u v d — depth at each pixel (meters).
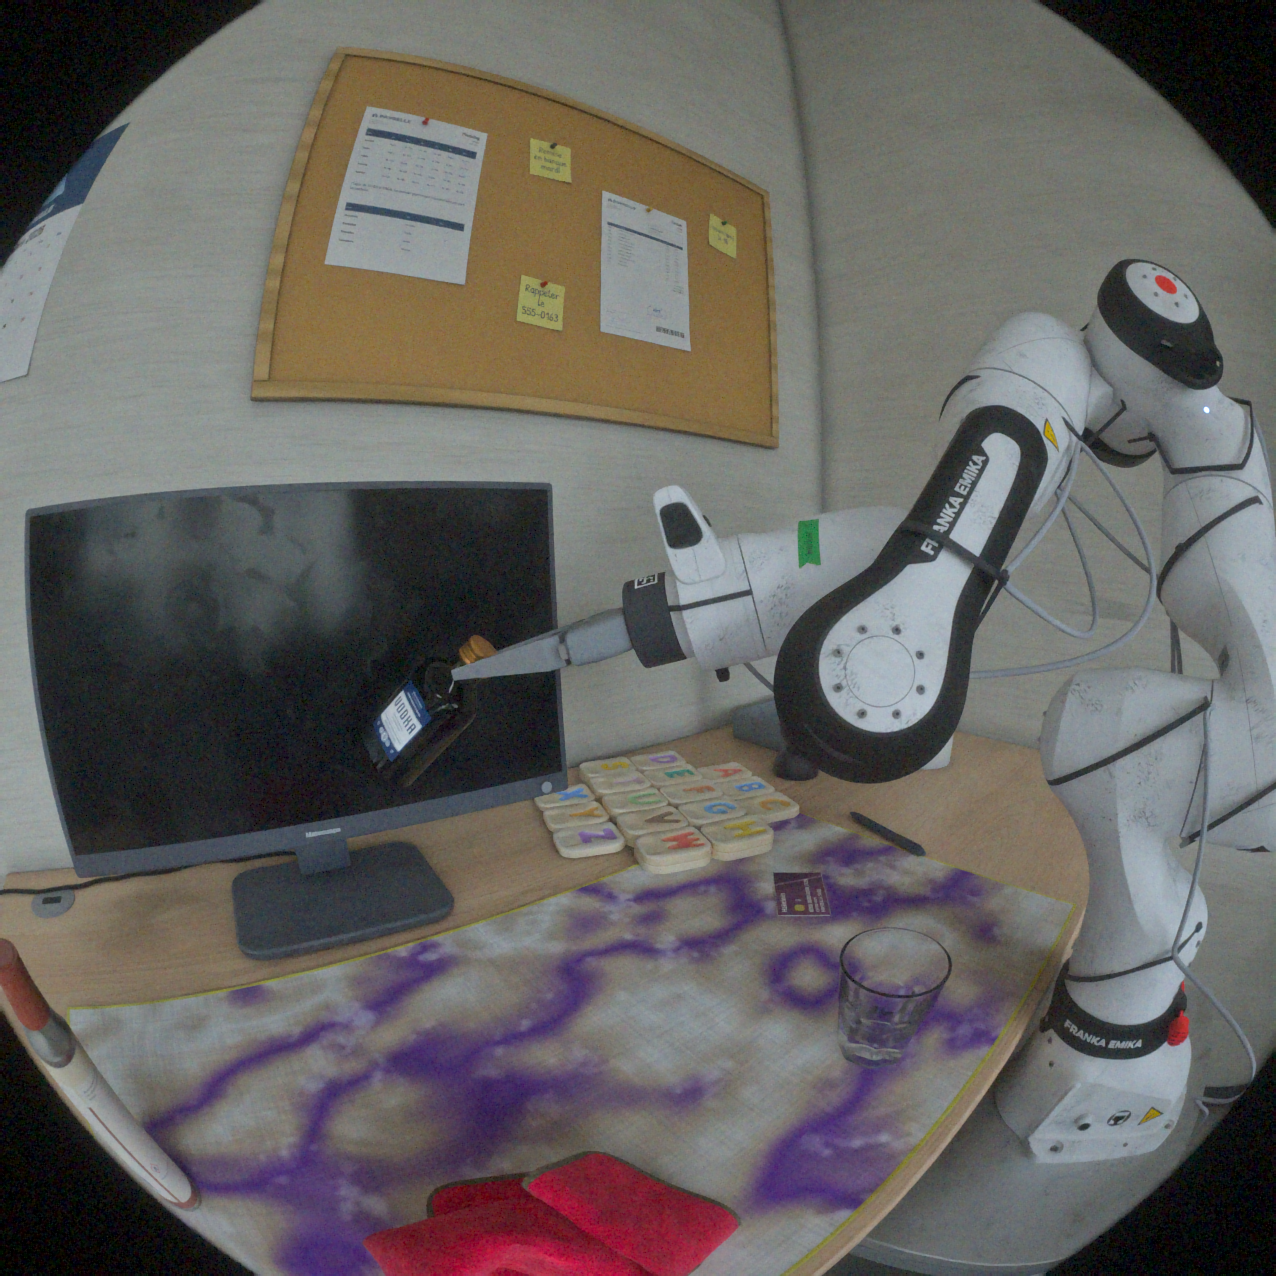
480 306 0.742
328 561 0.491
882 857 0.655
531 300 0.789
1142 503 0.784
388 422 0.706
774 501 1.207
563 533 0.904
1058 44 0.525
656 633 0.410
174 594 0.406
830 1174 0.255
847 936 0.512
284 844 0.474
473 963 0.473
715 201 0.984
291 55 0.440
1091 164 0.661
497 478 0.821
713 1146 0.288
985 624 1.053
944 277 0.990
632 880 0.628
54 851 0.451
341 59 0.486
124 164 0.344
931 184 0.947
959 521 0.299
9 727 0.410
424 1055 0.355
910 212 1.005
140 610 0.387
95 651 0.361
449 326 0.720
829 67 1.022
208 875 0.541
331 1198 0.206
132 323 0.456
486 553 0.584
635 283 0.898
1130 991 0.279
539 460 0.859
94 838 0.355
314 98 0.495
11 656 0.411
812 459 1.276
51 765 0.330
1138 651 0.820
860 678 0.274
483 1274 0.151
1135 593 0.816
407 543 0.535
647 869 0.642
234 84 0.404
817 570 0.376
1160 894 0.283
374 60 0.524
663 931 0.535
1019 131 0.749
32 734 0.436
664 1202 0.225
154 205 0.416
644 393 0.946
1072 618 0.915
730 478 1.117
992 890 0.556
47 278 0.333
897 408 1.135
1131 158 0.580
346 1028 0.367
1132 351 0.321
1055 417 0.348
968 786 0.843
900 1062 0.345
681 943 0.516
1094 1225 0.155
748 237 1.052
